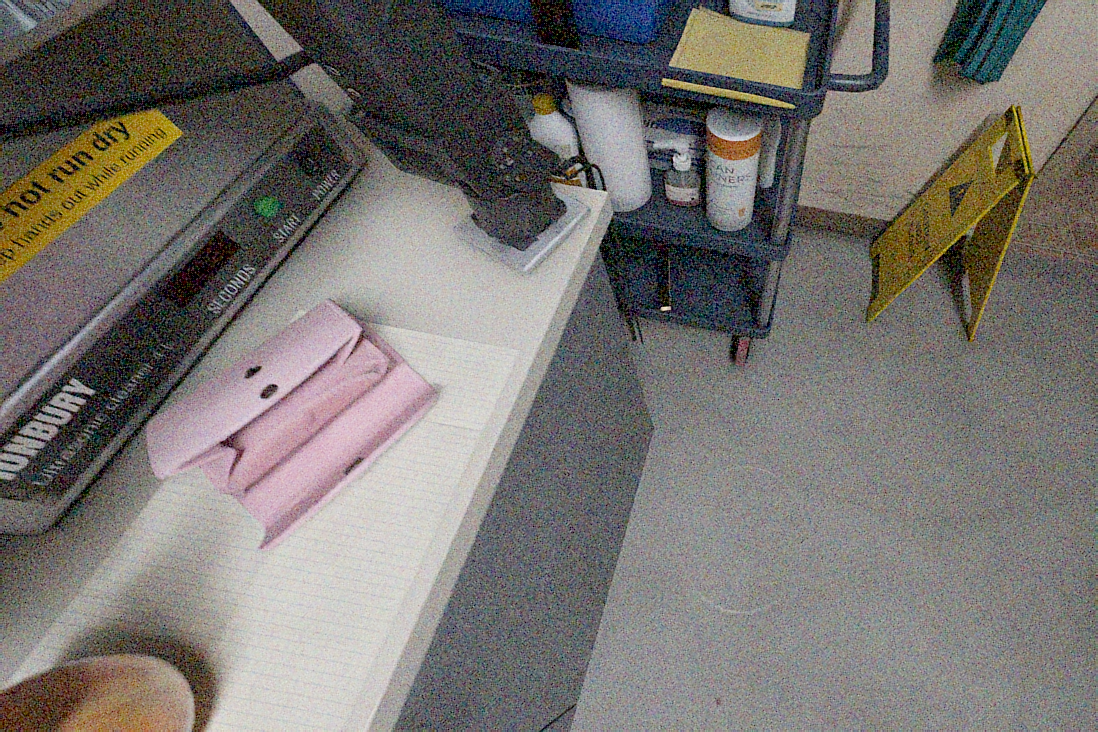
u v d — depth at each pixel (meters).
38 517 0.278
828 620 1.040
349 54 0.237
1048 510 1.203
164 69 0.297
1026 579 1.117
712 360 1.334
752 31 0.740
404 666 0.281
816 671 0.992
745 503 1.148
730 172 0.837
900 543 1.133
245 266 0.363
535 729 0.637
